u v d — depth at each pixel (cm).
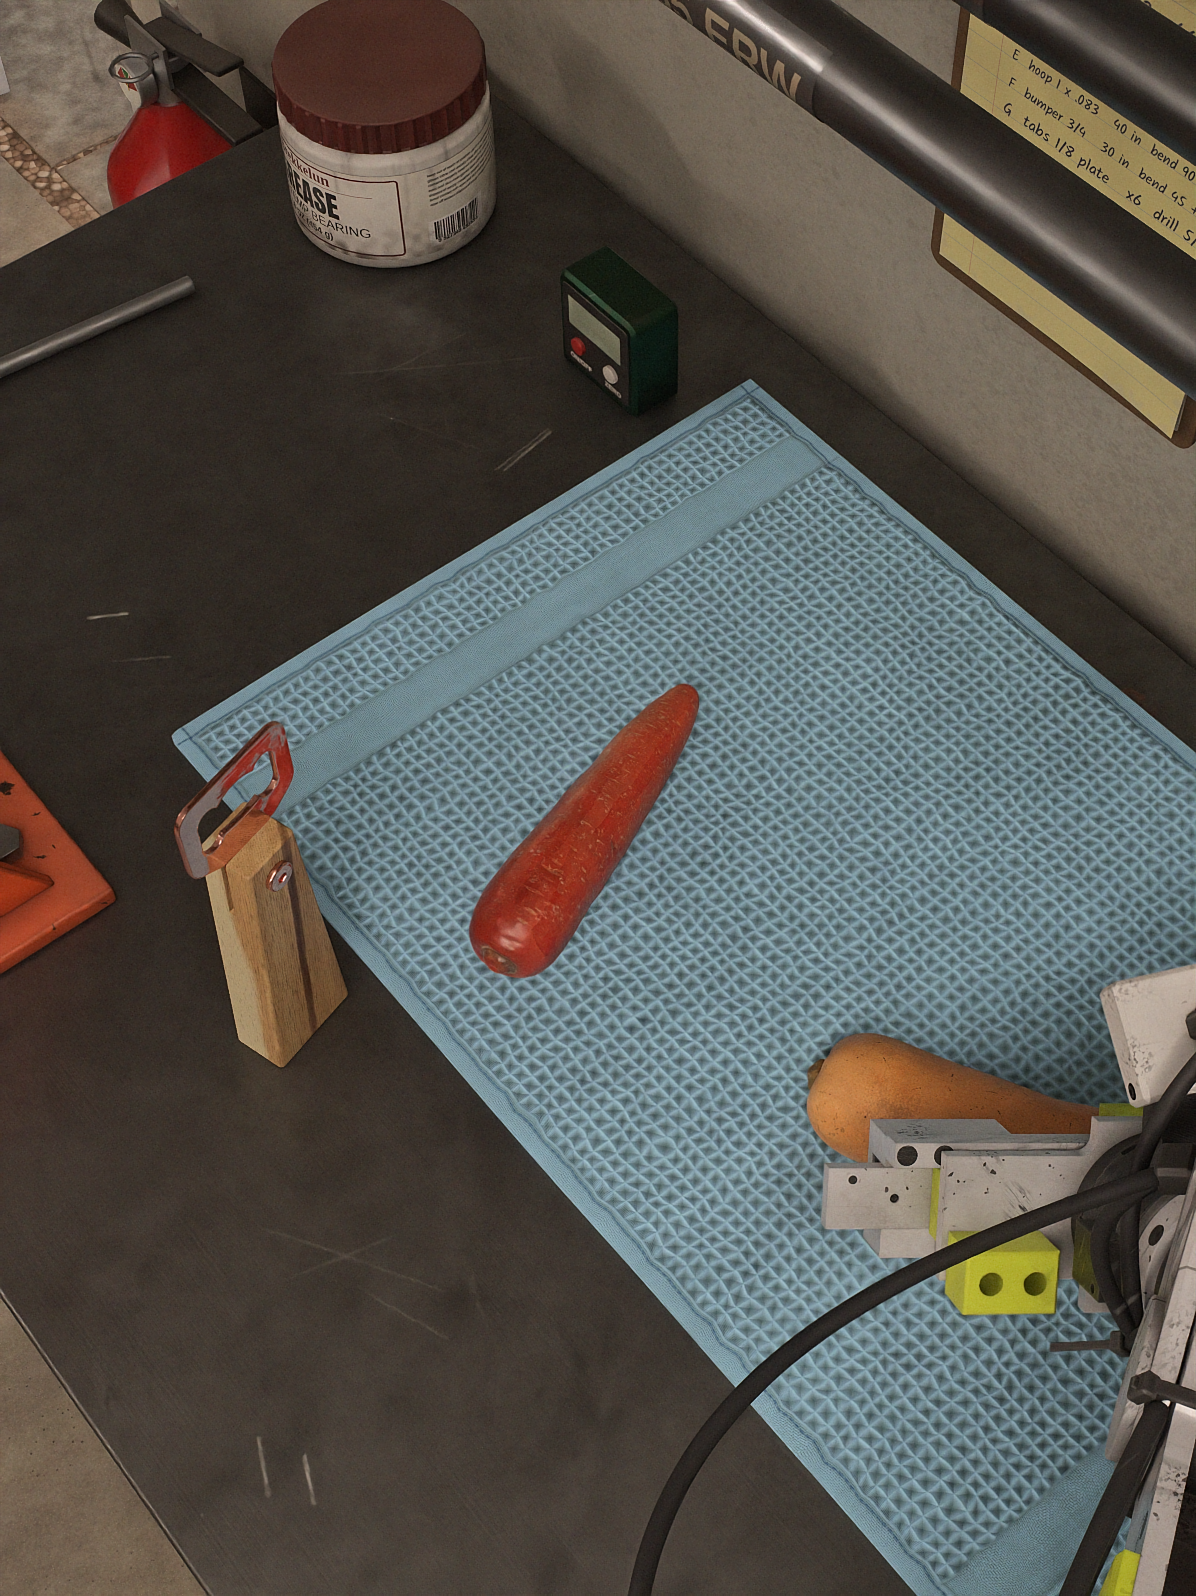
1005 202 55.1
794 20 58.6
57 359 112.0
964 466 109.3
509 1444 81.1
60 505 106.6
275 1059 89.3
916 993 90.7
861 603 101.9
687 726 95.8
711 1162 86.8
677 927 92.7
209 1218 86.3
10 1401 175.7
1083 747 97.2
